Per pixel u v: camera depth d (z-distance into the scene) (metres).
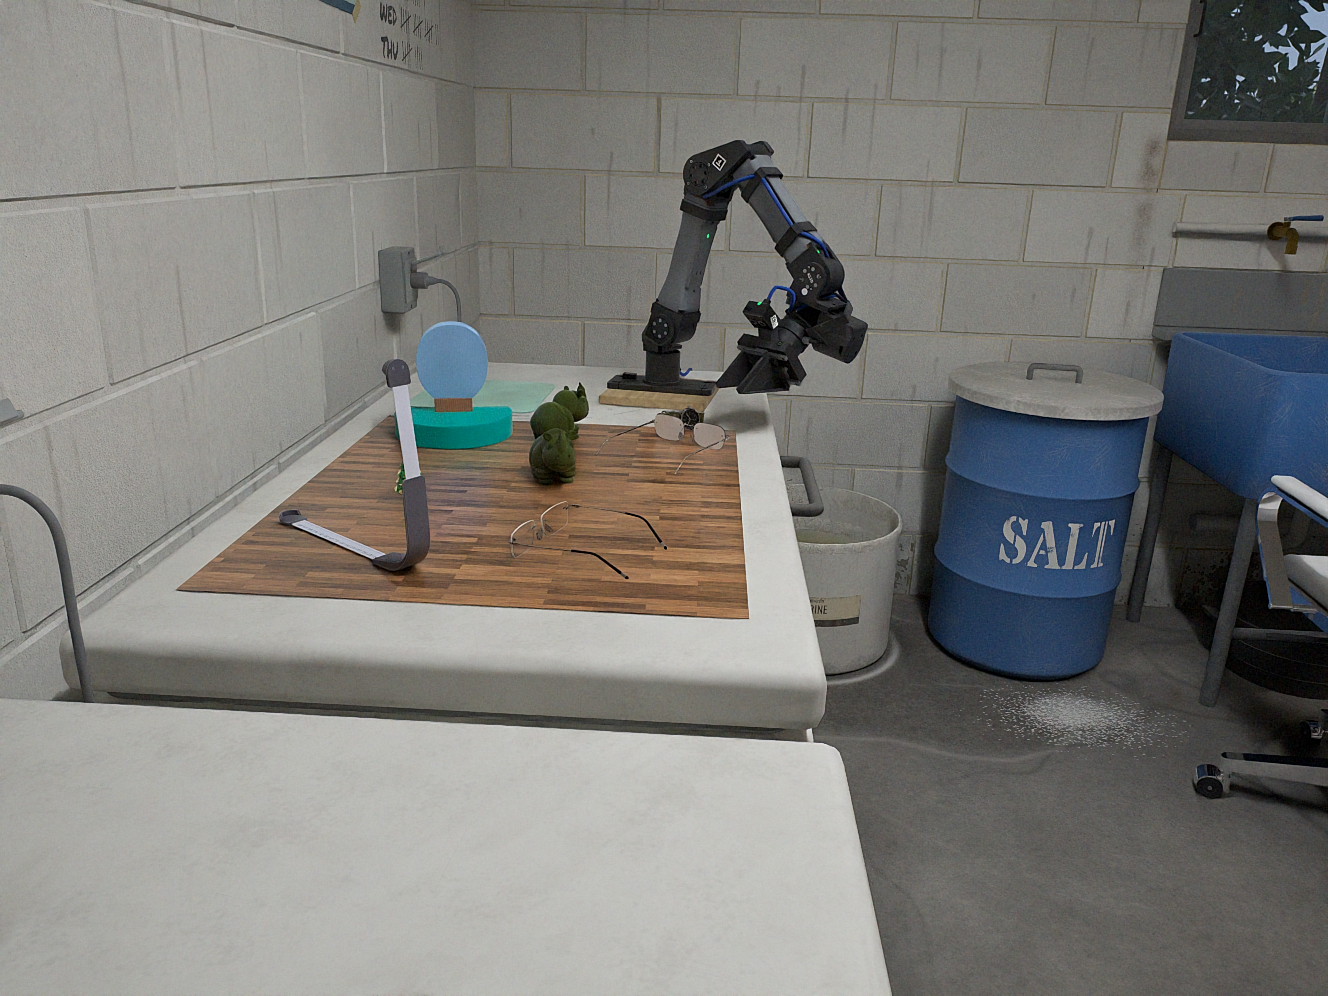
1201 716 2.487
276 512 1.186
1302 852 2.005
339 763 0.717
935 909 1.822
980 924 1.789
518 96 2.718
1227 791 2.161
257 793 0.682
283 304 1.560
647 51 2.667
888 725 2.404
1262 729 2.438
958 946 1.738
